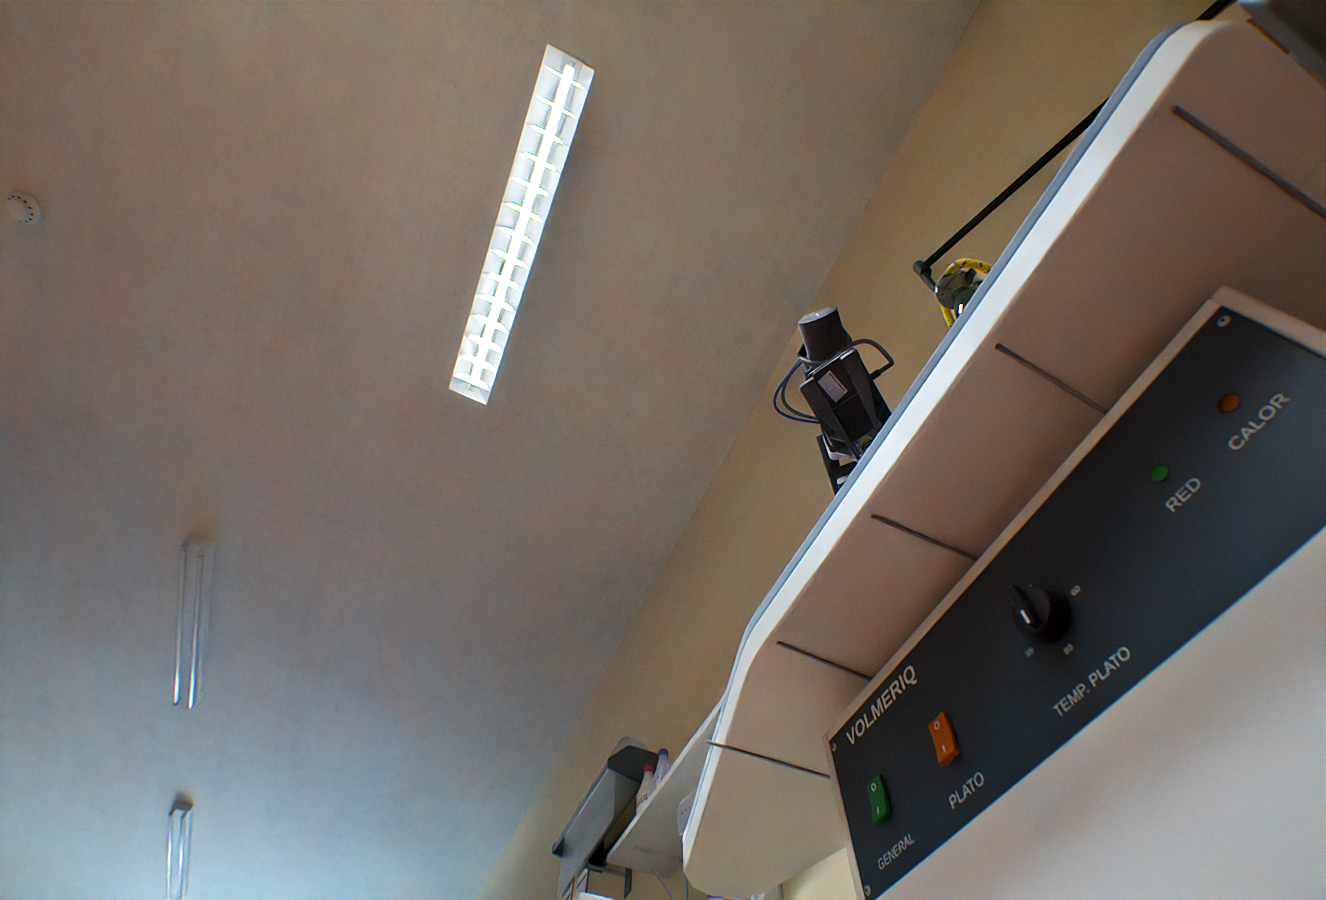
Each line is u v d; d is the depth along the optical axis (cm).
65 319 251.7
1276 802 32.4
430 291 246.5
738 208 231.4
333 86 210.9
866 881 59.4
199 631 334.3
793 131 218.5
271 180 225.7
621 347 258.8
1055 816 43.0
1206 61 42.7
